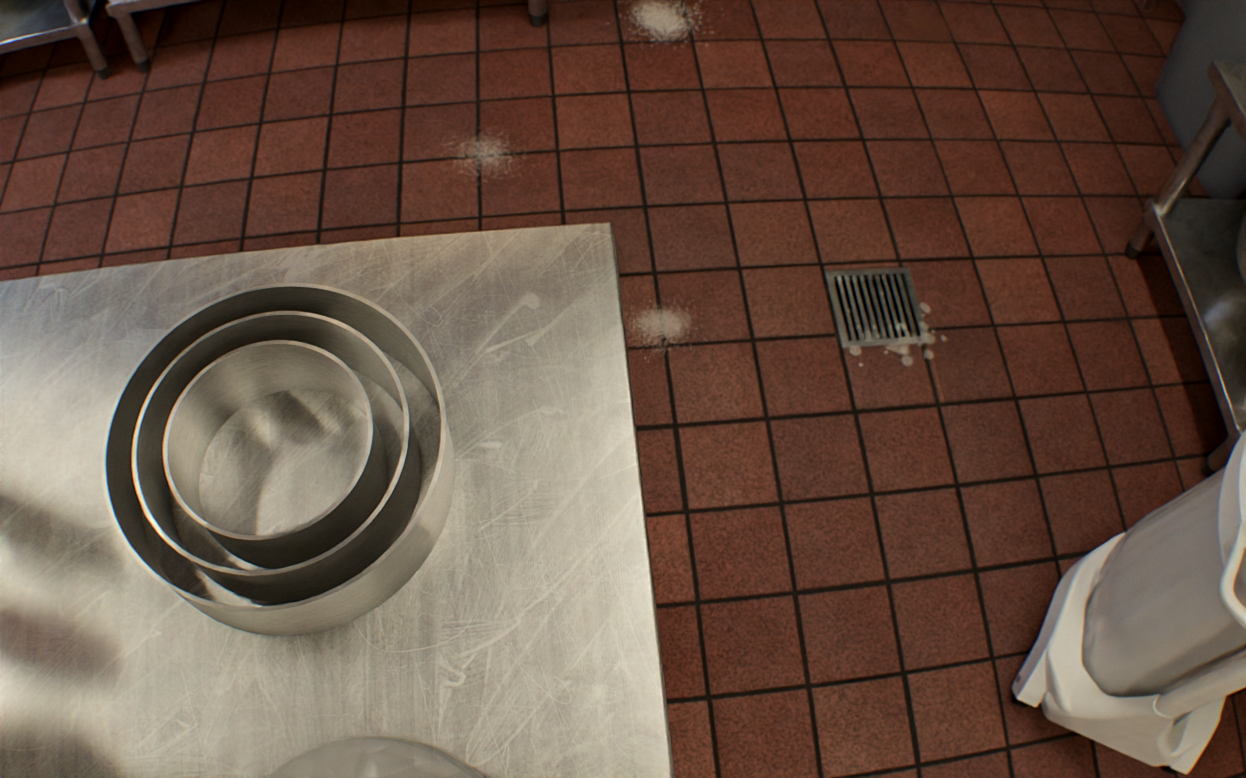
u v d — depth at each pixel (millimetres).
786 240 1964
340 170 2036
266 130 2092
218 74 2180
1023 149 2104
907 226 1989
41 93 2174
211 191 2013
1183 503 1253
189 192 2012
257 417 771
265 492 742
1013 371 1835
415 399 781
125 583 703
